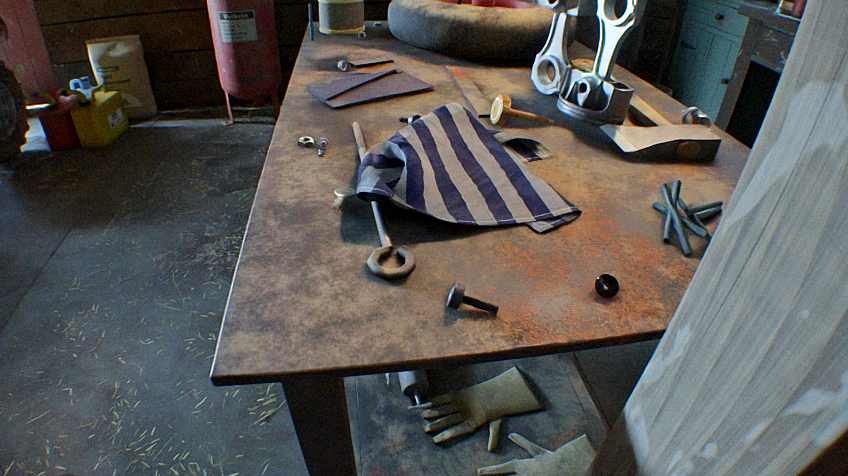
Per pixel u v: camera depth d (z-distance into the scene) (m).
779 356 0.146
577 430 0.890
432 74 0.709
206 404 1.146
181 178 2.098
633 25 0.496
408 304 0.298
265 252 0.335
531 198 0.400
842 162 0.119
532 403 0.932
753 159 0.155
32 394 1.105
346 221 0.372
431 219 0.379
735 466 0.166
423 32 0.765
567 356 1.047
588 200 0.415
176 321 1.375
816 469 0.134
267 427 1.108
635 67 3.184
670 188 0.443
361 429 0.878
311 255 0.334
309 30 0.956
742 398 0.164
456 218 0.367
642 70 3.206
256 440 1.076
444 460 0.833
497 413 0.912
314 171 0.438
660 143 0.488
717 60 2.259
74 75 2.574
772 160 0.146
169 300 1.447
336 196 0.402
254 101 2.672
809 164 0.131
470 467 0.823
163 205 1.904
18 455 0.957
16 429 1.013
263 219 0.369
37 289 1.440
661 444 0.217
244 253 0.333
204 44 2.642
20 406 1.069
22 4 2.467
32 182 2.039
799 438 0.136
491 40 0.735
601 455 0.279
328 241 0.349
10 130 2.206
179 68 2.693
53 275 1.505
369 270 0.324
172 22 2.527
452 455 0.841
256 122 2.662
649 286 0.321
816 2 0.120
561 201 0.395
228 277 1.554
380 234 0.349
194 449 1.040
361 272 0.322
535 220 0.379
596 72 0.557
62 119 2.225
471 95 0.620
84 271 1.534
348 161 0.457
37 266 1.538
